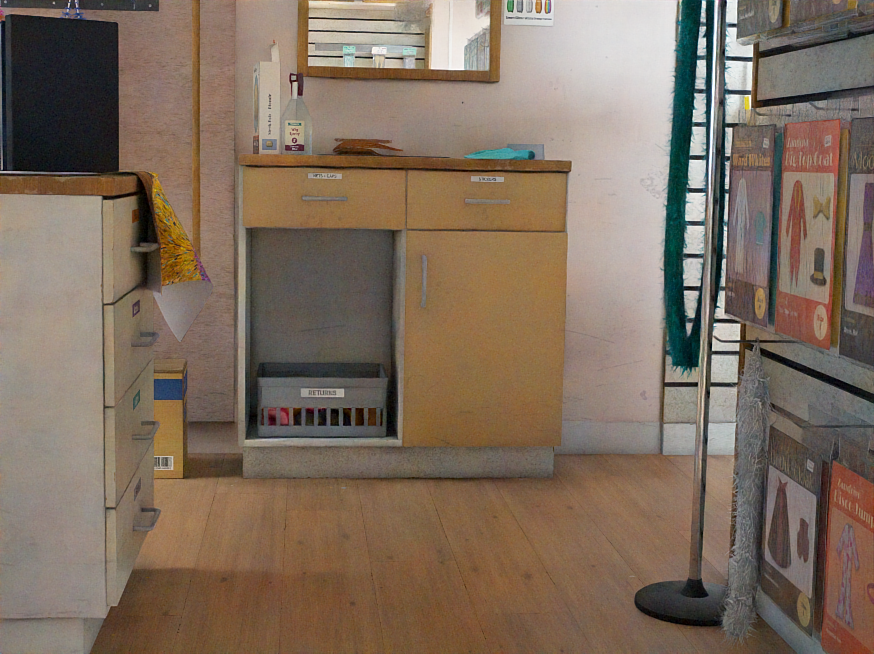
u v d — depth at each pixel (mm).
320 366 4009
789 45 2580
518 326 3725
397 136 4016
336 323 4056
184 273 2781
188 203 3961
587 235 4109
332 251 4028
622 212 4112
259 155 3588
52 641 2336
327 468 3782
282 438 3740
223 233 3981
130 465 2504
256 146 3734
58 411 2279
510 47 4017
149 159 3934
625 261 4131
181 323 2917
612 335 4155
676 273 2749
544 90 4042
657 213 4123
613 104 4068
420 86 4004
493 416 3749
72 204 2239
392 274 4054
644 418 4198
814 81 2452
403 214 3656
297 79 3845
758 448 2370
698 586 2716
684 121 2711
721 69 2597
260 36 3940
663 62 4068
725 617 2467
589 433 4171
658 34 4056
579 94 4054
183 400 3714
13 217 2232
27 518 2296
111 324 2272
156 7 3880
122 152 3924
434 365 3715
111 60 2641
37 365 2266
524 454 3833
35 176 2230
